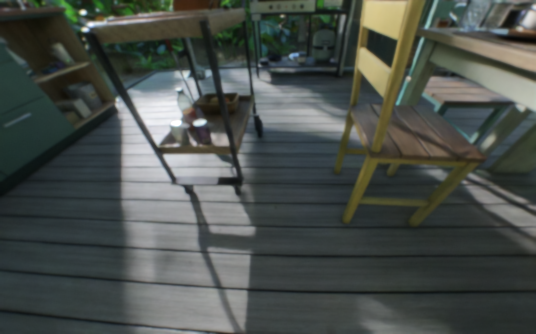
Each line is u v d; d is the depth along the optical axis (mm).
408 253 801
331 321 639
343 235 876
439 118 759
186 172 1220
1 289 719
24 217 984
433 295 680
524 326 596
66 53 1496
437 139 648
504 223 883
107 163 1316
